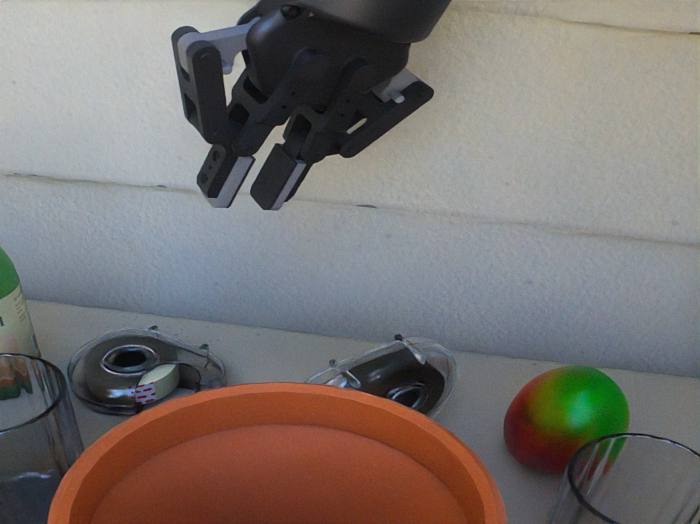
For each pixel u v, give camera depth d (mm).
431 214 525
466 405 512
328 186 515
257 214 544
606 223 502
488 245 533
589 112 458
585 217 501
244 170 390
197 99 342
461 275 551
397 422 323
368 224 537
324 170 508
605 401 405
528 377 540
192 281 588
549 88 453
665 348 564
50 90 498
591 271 534
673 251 515
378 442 338
